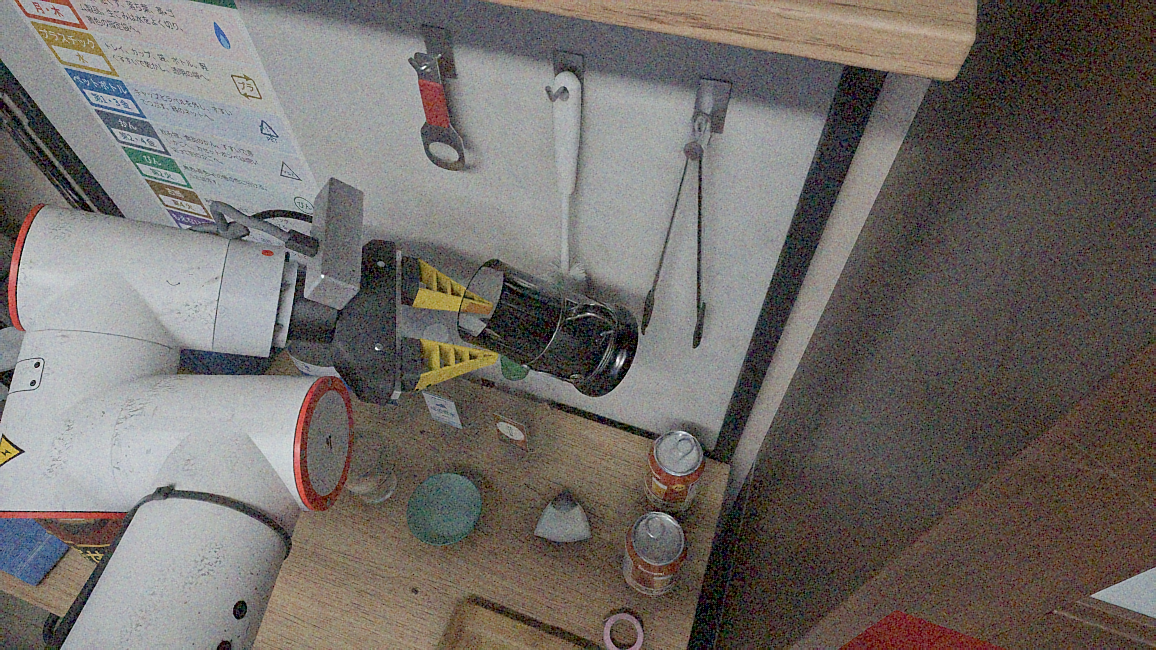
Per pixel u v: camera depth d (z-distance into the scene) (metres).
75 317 0.380
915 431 0.260
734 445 0.820
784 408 0.710
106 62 0.692
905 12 0.221
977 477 0.193
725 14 0.235
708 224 0.566
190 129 0.730
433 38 0.517
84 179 0.890
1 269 1.089
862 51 0.228
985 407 0.202
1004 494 0.189
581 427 0.894
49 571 0.795
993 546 0.212
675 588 0.767
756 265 0.583
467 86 0.544
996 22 0.317
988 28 0.328
